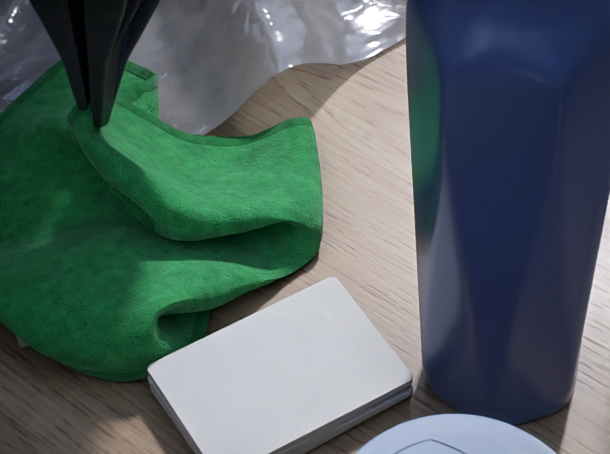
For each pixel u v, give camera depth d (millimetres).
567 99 559
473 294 636
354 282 752
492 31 548
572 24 549
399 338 731
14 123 811
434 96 576
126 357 709
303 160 783
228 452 681
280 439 684
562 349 667
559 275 629
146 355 710
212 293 728
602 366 717
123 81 831
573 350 672
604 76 571
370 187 788
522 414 693
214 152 796
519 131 571
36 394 720
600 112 583
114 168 730
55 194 788
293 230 762
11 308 714
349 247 765
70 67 705
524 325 646
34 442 704
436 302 658
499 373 667
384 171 794
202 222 739
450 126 576
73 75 708
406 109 819
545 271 624
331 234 770
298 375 704
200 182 771
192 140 798
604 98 579
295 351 712
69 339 710
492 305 638
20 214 782
